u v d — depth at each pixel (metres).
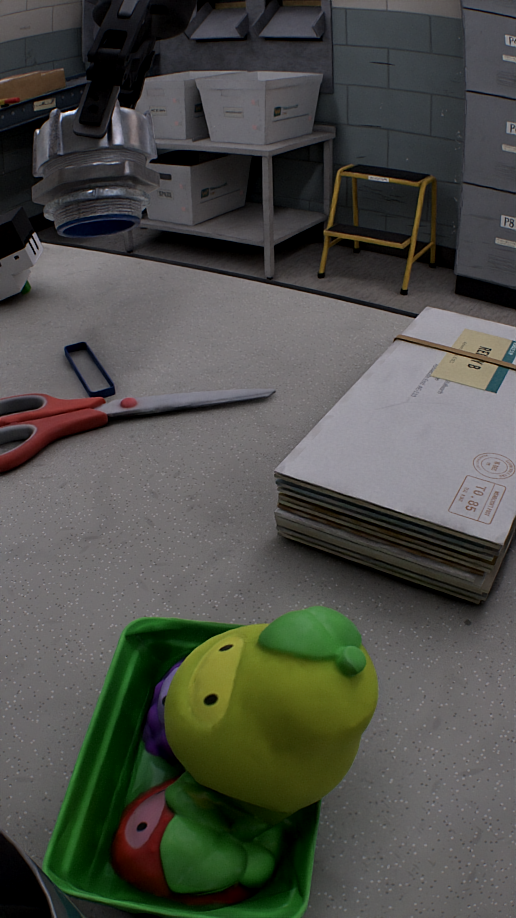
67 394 0.484
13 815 0.232
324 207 3.157
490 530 0.293
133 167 0.416
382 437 0.352
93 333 0.564
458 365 0.411
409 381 0.397
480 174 2.408
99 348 0.541
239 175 3.181
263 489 0.393
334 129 2.937
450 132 2.683
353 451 0.342
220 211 3.194
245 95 2.570
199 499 0.387
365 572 0.339
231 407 0.464
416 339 0.437
